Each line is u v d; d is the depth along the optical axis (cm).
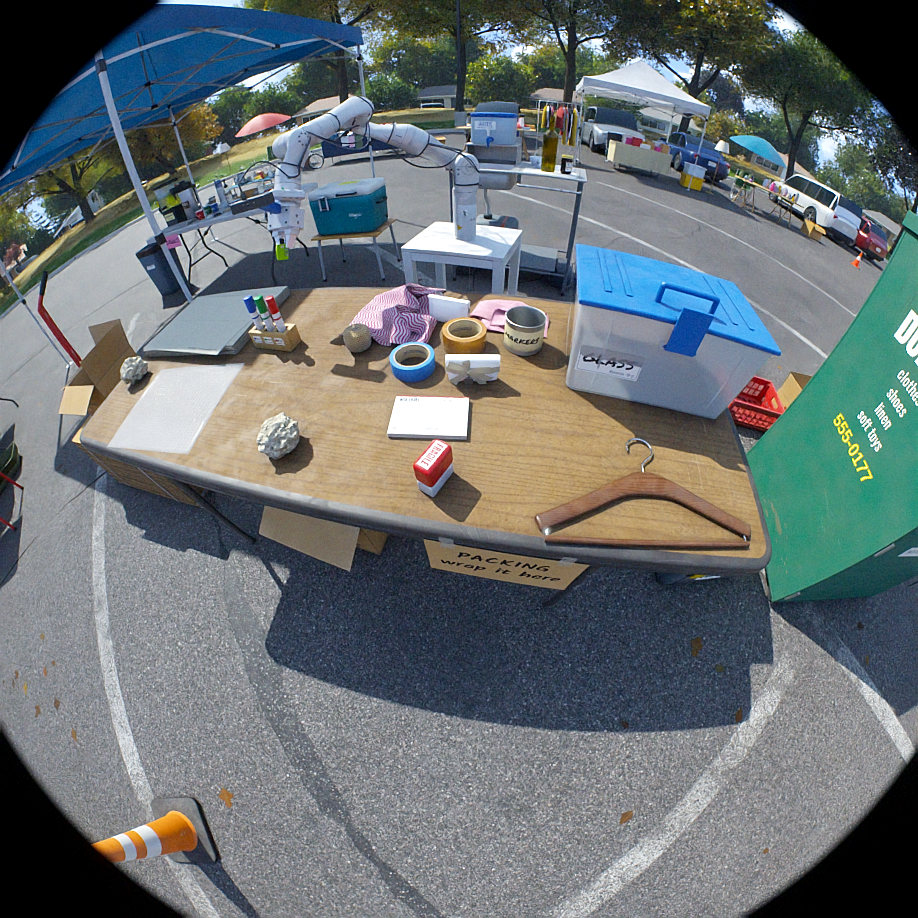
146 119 203.4
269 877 50.1
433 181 504.9
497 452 60.8
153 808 54.1
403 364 75.8
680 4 685.0
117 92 125.6
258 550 123.8
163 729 76.4
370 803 72.7
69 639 87.3
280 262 300.4
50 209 2657.7
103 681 81.0
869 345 64.2
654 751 79.0
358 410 67.5
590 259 62.4
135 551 119.2
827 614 95.4
